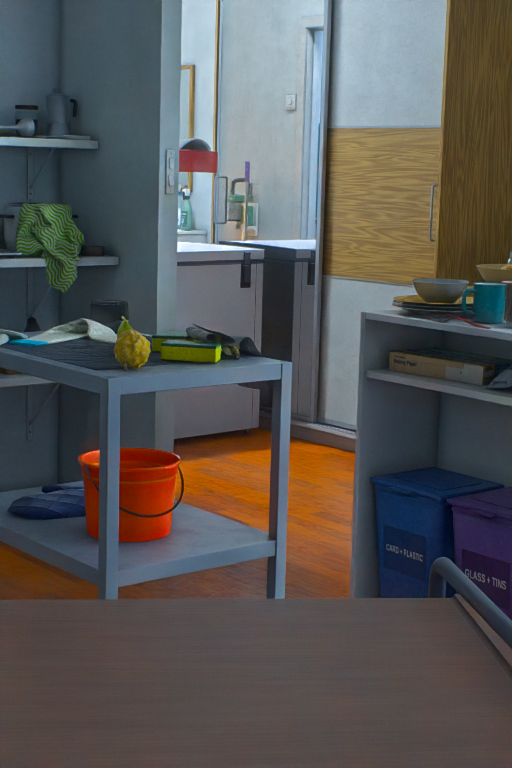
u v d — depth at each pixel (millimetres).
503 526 3331
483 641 1415
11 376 4669
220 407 6180
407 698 1257
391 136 5728
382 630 1439
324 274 6115
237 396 6239
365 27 5799
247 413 6294
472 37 5468
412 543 3587
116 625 1431
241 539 2537
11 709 1206
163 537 2535
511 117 5679
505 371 3377
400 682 1295
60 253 4698
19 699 1229
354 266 5961
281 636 1412
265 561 4333
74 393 5143
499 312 3405
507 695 1271
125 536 2490
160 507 2506
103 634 1403
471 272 5657
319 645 1389
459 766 1117
